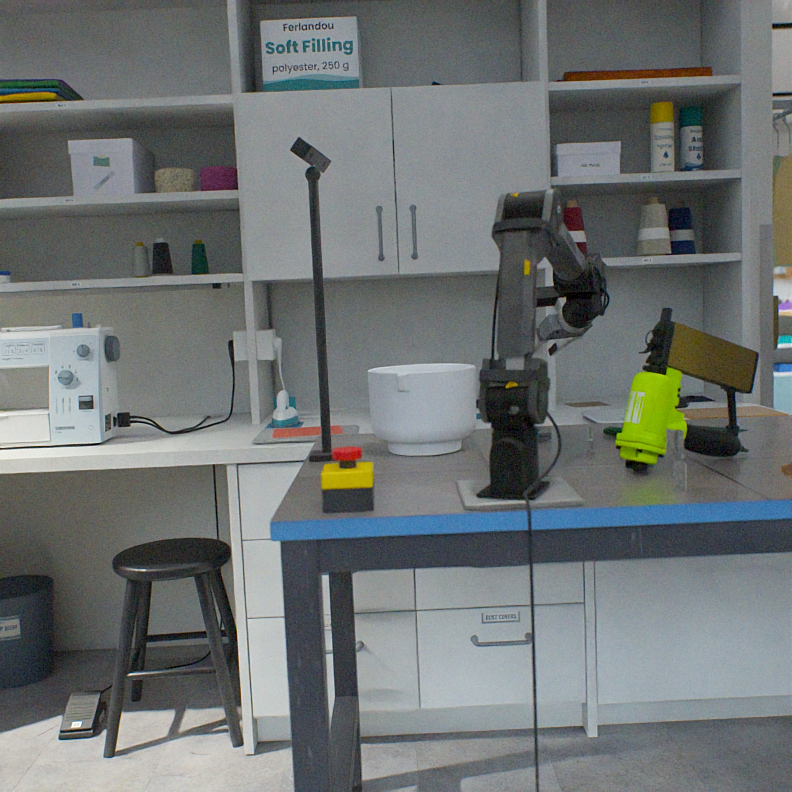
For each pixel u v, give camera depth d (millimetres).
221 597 2339
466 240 2357
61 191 2627
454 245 2358
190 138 2619
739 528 1148
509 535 1147
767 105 2661
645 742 2066
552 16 2604
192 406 2697
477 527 1135
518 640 2032
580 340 2699
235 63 2320
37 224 2635
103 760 2090
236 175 2423
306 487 1339
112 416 2218
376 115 2321
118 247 2646
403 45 2605
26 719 2321
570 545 1149
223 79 2605
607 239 2671
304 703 1167
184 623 2783
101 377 2149
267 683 2068
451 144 2332
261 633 2056
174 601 2776
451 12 2598
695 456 1456
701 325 2702
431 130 2327
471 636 2065
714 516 1136
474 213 2350
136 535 2753
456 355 2697
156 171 2414
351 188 2338
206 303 2667
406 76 2613
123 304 2663
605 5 2604
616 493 1210
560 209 1266
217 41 2594
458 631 2064
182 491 2742
